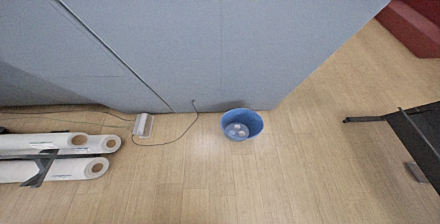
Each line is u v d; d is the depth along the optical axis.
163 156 1.007
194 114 1.181
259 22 0.386
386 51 1.639
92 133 1.083
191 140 1.069
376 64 1.526
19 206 0.848
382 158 1.027
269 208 0.864
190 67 0.569
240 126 1.129
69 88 0.697
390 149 1.061
